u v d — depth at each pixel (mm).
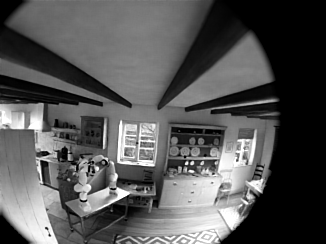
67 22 345
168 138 3303
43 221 929
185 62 579
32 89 1239
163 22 340
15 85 988
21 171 849
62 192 2362
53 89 1610
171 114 3300
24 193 840
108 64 783
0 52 282
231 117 3005
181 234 1840
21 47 369
